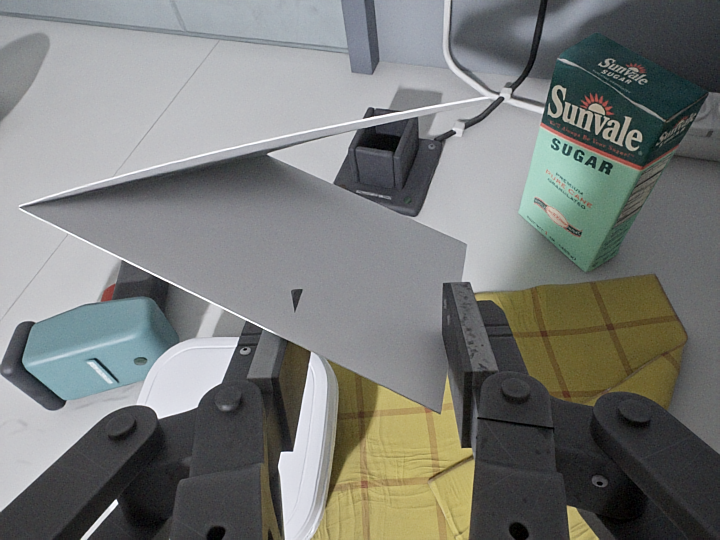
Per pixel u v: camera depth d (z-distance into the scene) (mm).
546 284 431
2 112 685
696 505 68
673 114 296
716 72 514
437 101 589
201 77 673
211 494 69
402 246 194
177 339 441
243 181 193
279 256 144
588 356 401
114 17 759
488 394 89
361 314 131
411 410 395
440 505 354
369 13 571
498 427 82
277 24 667
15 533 72
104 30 770
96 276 509
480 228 483
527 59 573
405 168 494
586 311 421
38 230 555
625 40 518
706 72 517
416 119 492
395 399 401
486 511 64
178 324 466
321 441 320
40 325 400
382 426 391
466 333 107
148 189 152
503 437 81
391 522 354
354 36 591
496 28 555
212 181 180
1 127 667
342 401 406
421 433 384
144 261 115
